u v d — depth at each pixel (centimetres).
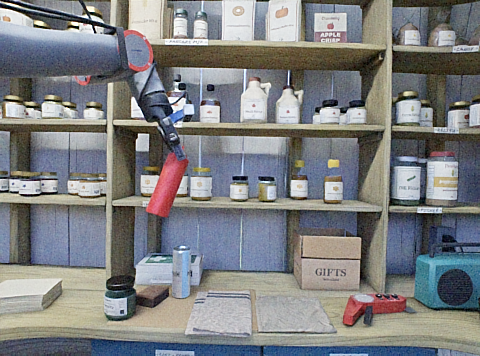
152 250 122.0
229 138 128.5
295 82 120.0
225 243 129.6
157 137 120.9
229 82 127.9
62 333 73.8
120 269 107.1
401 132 99.5
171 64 115.6
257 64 113.4
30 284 87.8
